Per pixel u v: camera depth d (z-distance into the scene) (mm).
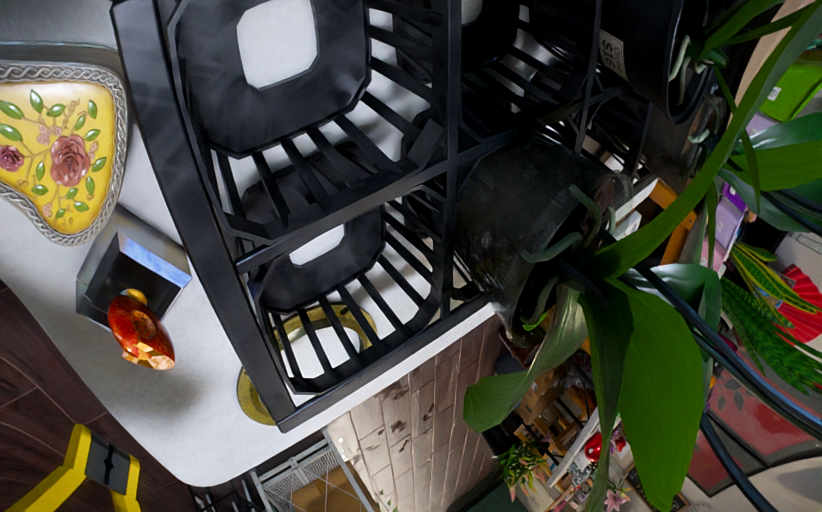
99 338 209
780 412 153
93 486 1221
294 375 252
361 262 303
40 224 127
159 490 1477
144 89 108
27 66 99
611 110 342
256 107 198
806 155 219
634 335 184
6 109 101
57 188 126
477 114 251
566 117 244
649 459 150
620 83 263
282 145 210
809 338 1450
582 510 3746
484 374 2679
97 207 145
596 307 209
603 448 151
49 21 115
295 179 221
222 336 270
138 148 174
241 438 341
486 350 2478
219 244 157
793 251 1466
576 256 230
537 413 2996
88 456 119
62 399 967
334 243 284
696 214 1109
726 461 136
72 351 198
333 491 1795
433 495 3788
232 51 174
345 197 190
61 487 105
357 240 289
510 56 280
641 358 173
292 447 1858
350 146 242
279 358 239
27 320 786
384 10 187
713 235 259
